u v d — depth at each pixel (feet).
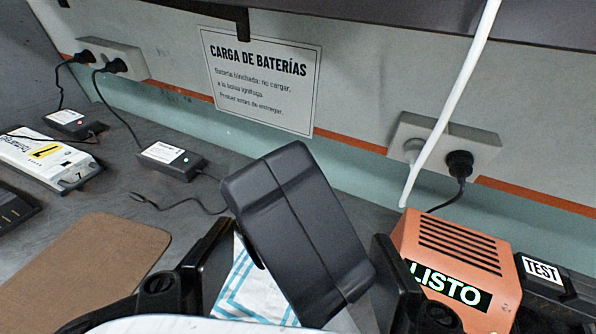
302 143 0.329
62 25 2.354
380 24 0.507
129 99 2.669
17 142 1.986
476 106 1.187
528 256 1.312
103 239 1.558
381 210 1.855
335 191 1.988
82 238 1.557
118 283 1.356
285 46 1.432
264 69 1.602
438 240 1.236
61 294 1.301
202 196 1.884
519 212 1.434
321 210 0.330
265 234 0.303
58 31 2.453
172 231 1.636
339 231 0.336
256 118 1.931
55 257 1.454
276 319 1.260
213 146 2.385
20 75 2.481
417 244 1.212
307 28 1.318
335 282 0.335
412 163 1.183
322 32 1.295
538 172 1.249
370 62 1.281
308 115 1.677
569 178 1.202
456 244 1.217
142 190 1.905
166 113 2.507
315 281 0.319
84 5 2.024
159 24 1.782
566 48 0.407
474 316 1.088
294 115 1.734
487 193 1.450
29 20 2.414
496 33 0.433
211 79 1.884
